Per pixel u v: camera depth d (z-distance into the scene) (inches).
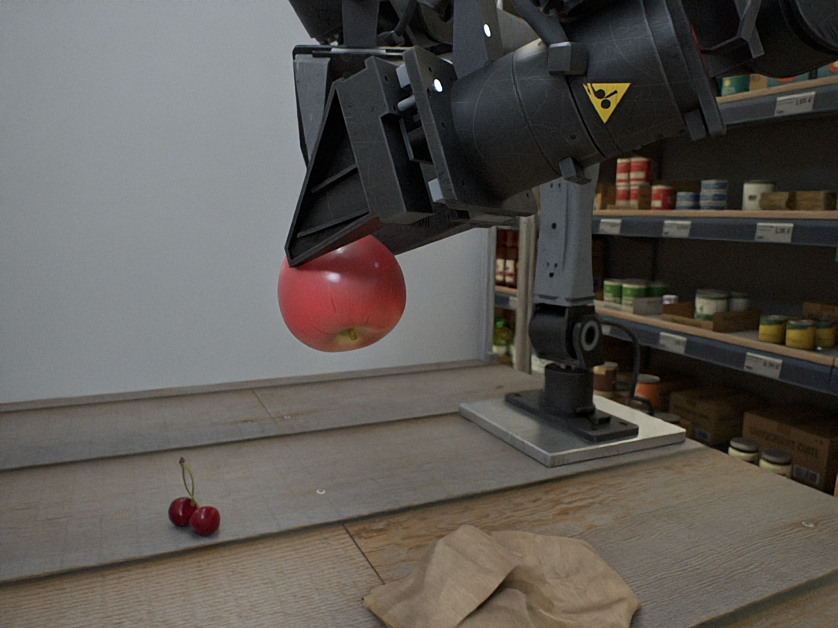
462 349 47.62
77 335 36.55
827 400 87.18
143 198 37.02
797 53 10.52
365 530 21.84
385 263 13.54
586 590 17.94
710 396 96.69
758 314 87.68
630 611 16.45
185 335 39.11
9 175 34.01
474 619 15.44
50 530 21.33
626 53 9.70
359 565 19.63
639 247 119.76
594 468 27.47
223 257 39.42
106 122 35.64
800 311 90.36
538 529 22.04
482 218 12.56
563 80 10.23
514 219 14.38
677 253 111.22
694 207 90.15
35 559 19.49
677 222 88.37
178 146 37.43
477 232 46.76
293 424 32.75
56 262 35.57
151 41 36.01
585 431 29.24
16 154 34.01
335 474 26.53
